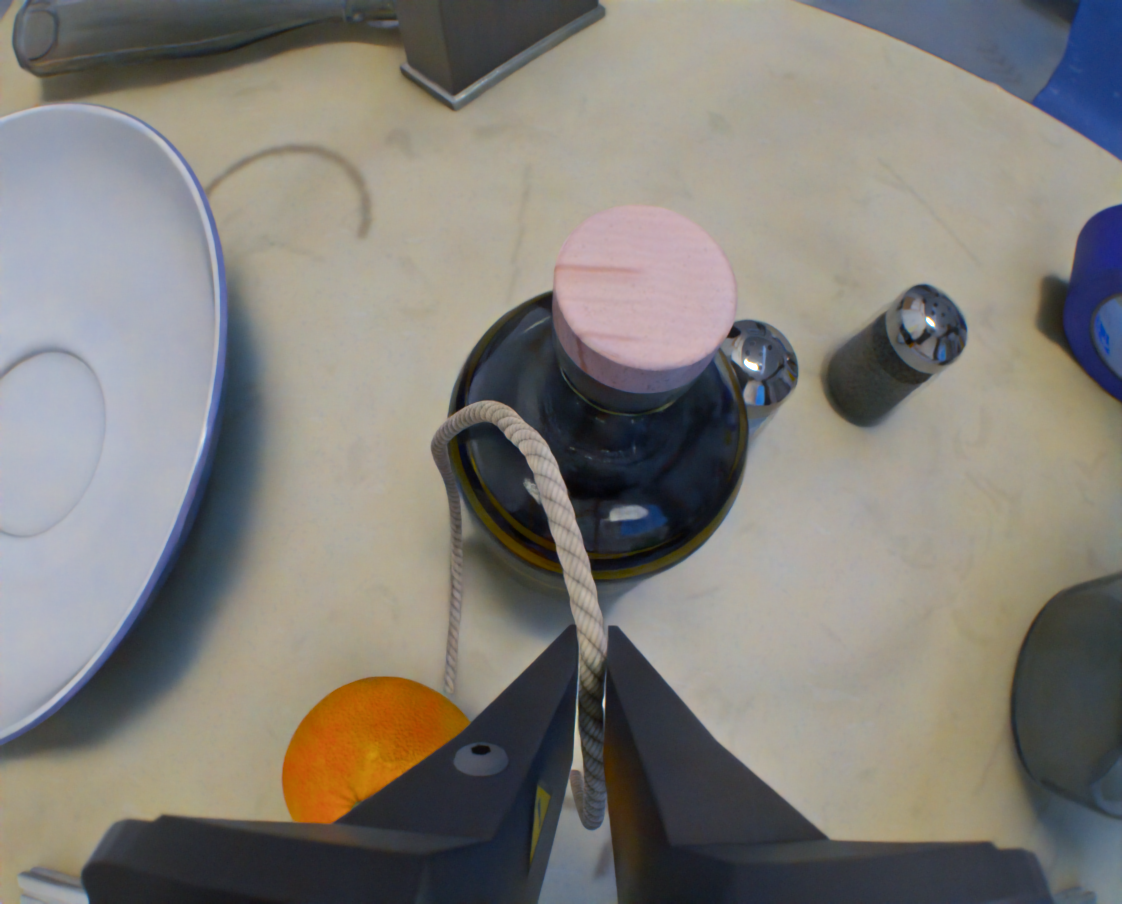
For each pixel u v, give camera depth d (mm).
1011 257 322
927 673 302
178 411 298
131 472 314
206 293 281
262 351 341
